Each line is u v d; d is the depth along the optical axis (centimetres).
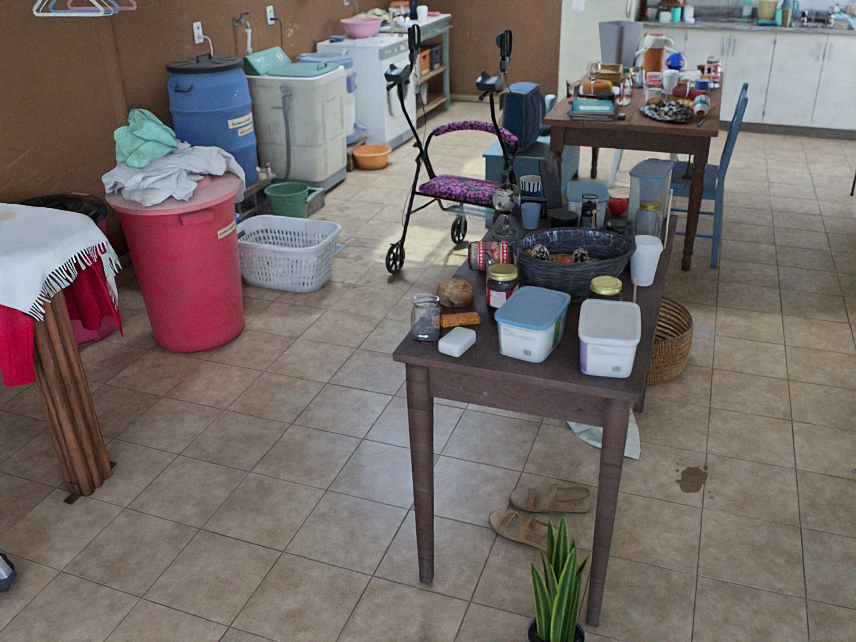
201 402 304.5
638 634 201.5
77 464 248.9
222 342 342.6
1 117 336.1
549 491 248.4
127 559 229.6
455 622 206.8
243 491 256.5
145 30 414.4
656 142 379.4
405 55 609.0
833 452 266.2
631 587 215.8
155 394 310.4
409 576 221.9
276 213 455.1
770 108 628.6
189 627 206.9
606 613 208.0
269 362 330.7
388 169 574.8
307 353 336.7
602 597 201.6
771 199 498.8
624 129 374.8
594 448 272.6
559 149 395.6
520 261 201.9
